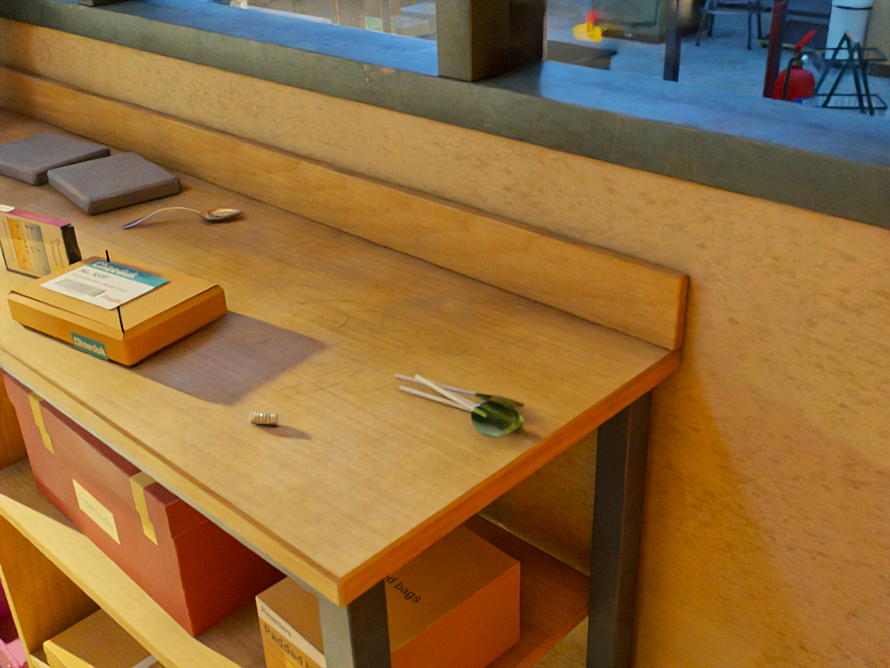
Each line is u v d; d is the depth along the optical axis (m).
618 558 0.955
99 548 1.110
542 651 0.970
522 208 0.941
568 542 1.075
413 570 0.918
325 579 0.626
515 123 0.898
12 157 1.334
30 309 0.911
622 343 0.873
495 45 0.926
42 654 1.375
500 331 0.899
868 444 0.777
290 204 1.174
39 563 1.342
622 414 0.881
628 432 0.885
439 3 0.909
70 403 0.831
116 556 1.074
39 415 1.082
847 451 0.793
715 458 0.890
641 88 0.882
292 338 0.900
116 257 0.989
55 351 0.892
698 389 0.874
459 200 0.997
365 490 0.697
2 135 1.506
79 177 1.251
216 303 0.923
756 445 0.853
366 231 1.091
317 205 1.137
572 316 0.921
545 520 1.089
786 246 0.764
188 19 1.244
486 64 0.925
